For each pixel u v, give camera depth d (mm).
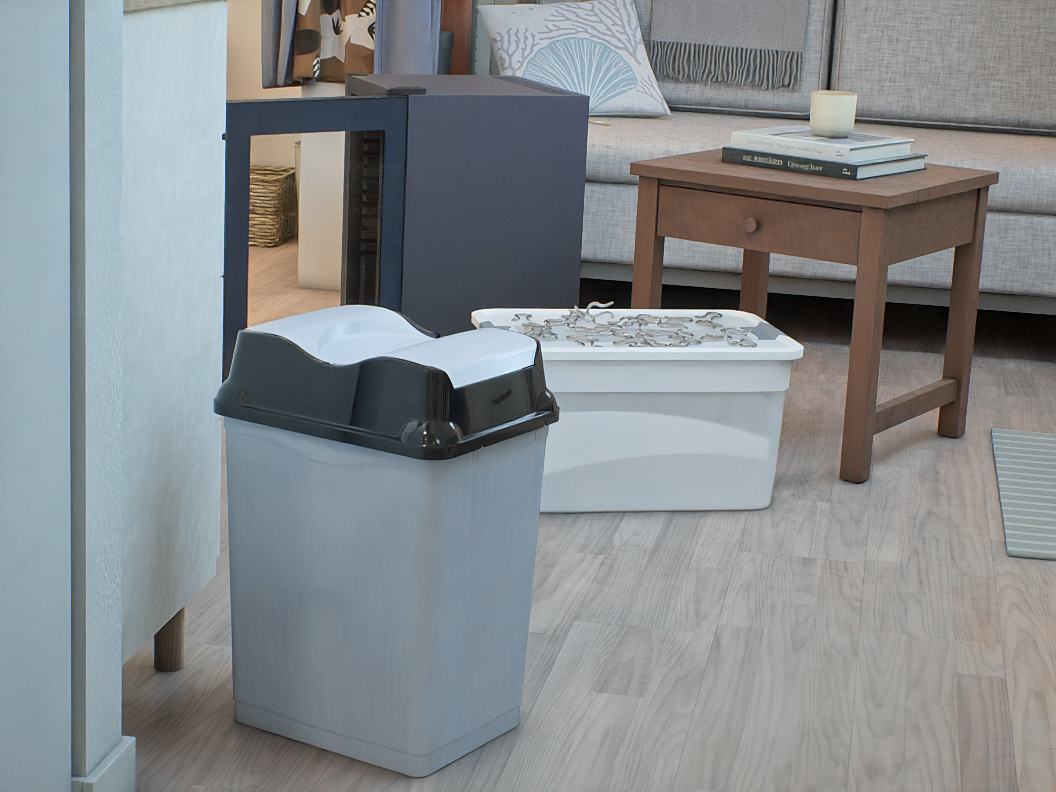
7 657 1972
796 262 4664
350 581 2367
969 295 3926
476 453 2331
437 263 4134
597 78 5026
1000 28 5092
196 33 2429
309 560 2393
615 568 3144
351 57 4925
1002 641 2915
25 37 1889
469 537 2355
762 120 5174
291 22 4875
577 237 4234
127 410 2313
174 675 2647
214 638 2780
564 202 4205
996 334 4977
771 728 2573
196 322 2520
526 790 2364
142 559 2404
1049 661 2847
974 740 2567
